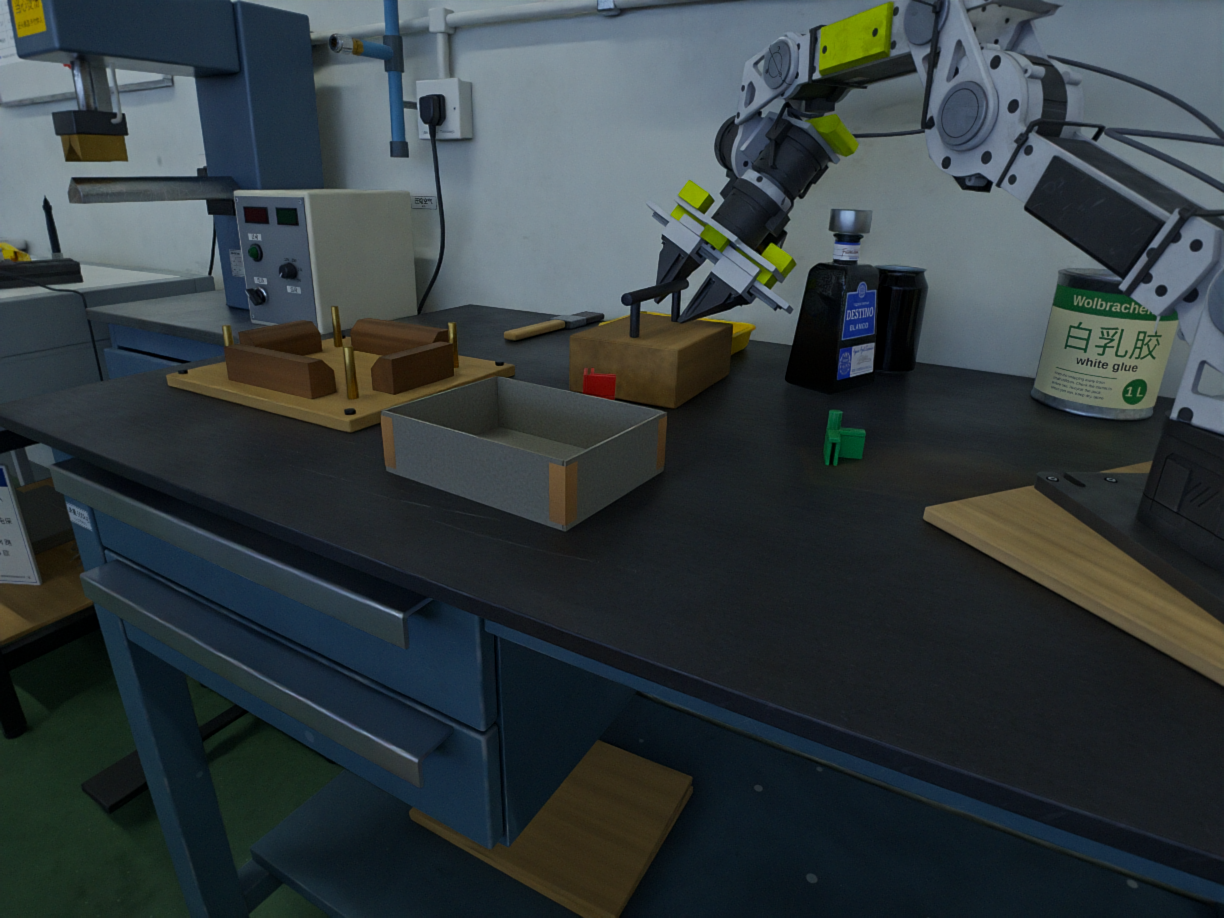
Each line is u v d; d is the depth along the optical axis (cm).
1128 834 23.2
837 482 50.8
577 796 99.5
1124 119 70.8
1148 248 38.0
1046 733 27.3
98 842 112.0
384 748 44.3
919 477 52.1
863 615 35.0
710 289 73.3
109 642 71.0
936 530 44.0
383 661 47.3
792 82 65.1
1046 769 25.6
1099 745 26.7
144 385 70.2
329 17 117.3
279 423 60.1
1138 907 85.9
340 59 118.8
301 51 111.7
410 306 117.3
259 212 101.4
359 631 47.6
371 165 122.4
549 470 42.0
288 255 101.3
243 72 104.9
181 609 56.9
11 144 182.8
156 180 102.6
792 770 107.9
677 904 86.8
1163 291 37.6
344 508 45.0
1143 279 38.5
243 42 103.3
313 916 102.4
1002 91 45.8
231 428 58.7
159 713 73.5
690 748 111.9
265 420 60.8
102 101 99.7
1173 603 34.5
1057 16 70.9
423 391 65.8
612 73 96.4
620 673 37.3
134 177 100.2
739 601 36.0
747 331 87.8
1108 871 90.9
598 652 32.8
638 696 123.2
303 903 104.2
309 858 91.3
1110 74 55.1
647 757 109.9
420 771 43.4
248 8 102.7
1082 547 40.0
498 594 36.1
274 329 75.3
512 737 47.3
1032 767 25.7
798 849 94.6
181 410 62.9
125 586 59.8
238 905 87.4
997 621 34.7
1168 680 30.4
